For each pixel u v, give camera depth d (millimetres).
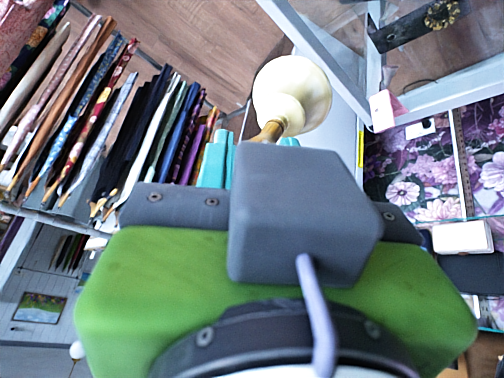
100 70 1260
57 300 5583
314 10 1364
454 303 67
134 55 1844
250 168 67
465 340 65
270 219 53
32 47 1079
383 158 1680
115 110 1238
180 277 63
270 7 473
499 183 1196
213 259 68
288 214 54
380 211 98
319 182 66
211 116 1672
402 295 67
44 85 2331
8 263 4309
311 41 535
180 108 1596
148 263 65
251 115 1523
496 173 1219
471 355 857
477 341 844
